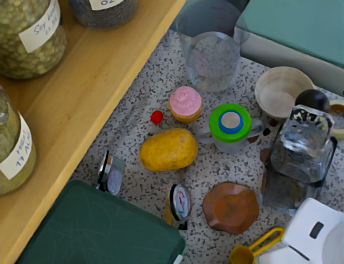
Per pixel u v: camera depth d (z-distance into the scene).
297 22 1.147
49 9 0.575
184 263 0.974
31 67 0.616
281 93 1.102
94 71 0.634
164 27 0.668
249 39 1.180
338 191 1.009
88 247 0.888
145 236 0.889
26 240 0.568
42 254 0.889
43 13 0.573
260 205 1.010
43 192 0.573
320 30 1.134
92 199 0.924
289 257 0.740
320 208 0.698
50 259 0.884
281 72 1.090
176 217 0.965
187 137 1.008
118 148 1.085
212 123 1.005
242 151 1.061
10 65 0.609
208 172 1.047
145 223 0.899
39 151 0.595
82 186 0.938
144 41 0.647
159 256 0.873
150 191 1.040
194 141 1.016
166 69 1.157
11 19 0.546
